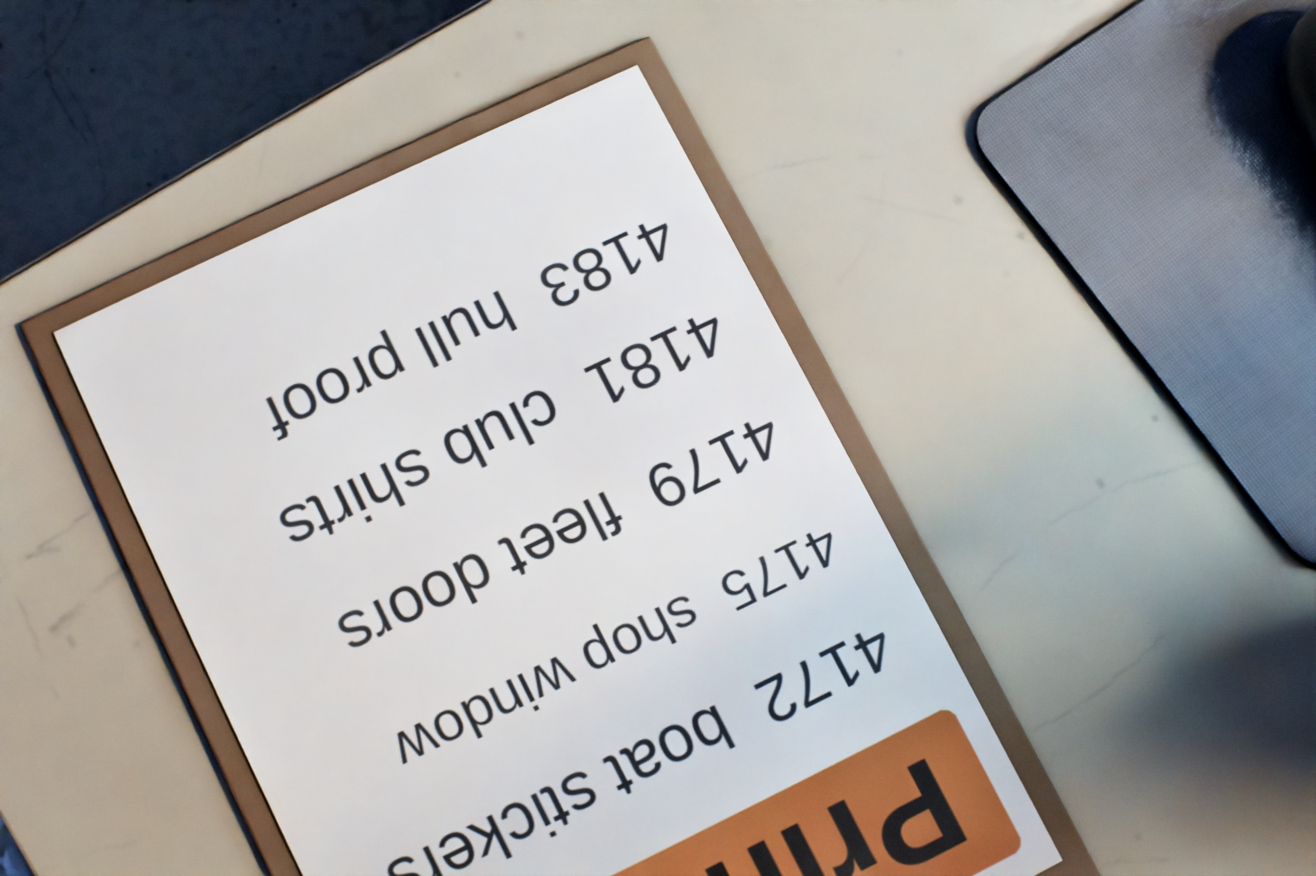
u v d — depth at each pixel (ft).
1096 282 2.841
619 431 2.772
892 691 2.709
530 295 2.809
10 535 2.726
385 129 2.868
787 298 2.824
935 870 2.659
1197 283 2.846
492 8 2.913
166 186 2.842
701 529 2.747
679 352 2.799
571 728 2.684
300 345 2.783
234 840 2.650
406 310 2.798
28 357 2.780
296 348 2.782
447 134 2.859
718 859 2.653
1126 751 2.715
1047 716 2.721
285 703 2.678
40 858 2.635
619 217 2.837
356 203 2.829
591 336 2.799
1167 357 2.821
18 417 2.761
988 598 2.753
